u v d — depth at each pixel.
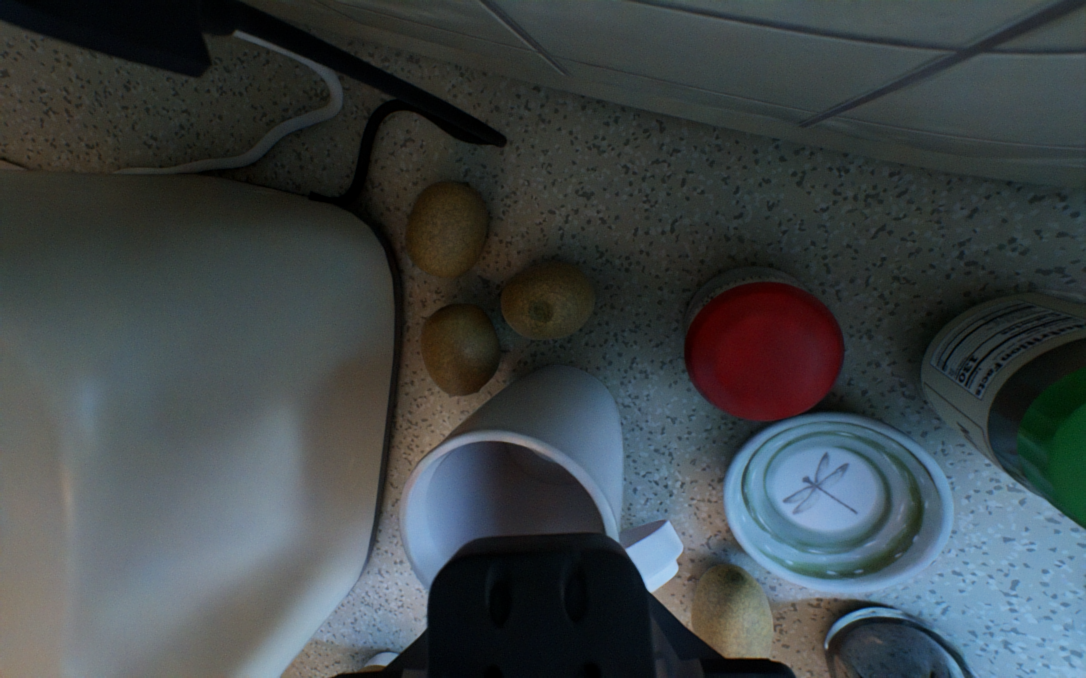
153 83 0.350
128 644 0.208
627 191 0.300
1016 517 0.297
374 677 0.193
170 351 0.194
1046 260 0.268
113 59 0.352
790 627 0.340
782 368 0.244
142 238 0.207
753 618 0.299
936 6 0.098
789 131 0.273
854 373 0.297
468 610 0.126
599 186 0.303
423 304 0.345
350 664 0.431
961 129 0.197
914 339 0.286
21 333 0.168
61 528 0.181
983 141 0.213
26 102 0.372
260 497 0.249
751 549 0.309
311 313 0.259
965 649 0.320
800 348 0.240
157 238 0.211
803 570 0.310
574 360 0.330
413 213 0.285
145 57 0.103
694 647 0.218
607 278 0.314
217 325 0.212
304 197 0.323
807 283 0.291
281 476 0.260
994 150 0.230
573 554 0.127
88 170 0.375
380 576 0.404
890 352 0.290
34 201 0.216
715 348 0.248
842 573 0.306
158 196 0.258
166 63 0.106
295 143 0.338
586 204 0.307
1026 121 0.173
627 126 0.292
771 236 0.289
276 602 0.284
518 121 0.304
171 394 0.196
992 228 0.268
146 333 0.189
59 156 0.377
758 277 0.258
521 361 0.339
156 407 0.192
